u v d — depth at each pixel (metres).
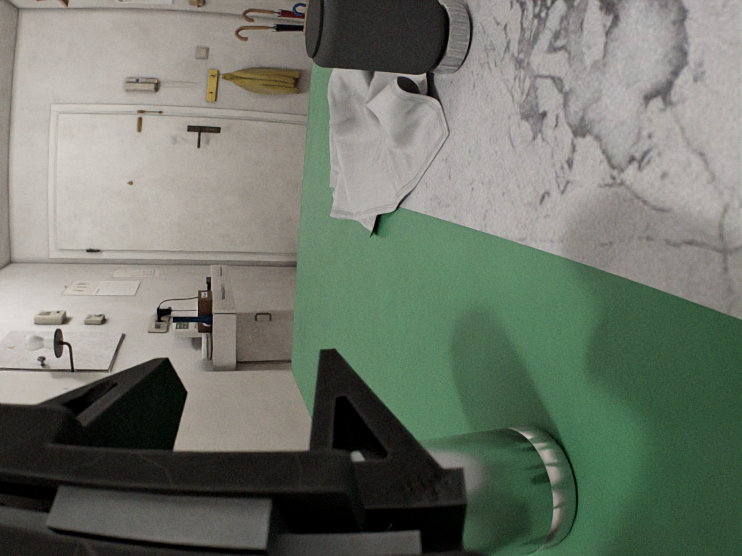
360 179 0.493
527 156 0.260
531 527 0.205
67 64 2.680
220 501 0.069
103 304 2.291
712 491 0.146
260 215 3.350
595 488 0.205
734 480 0.138
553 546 0.229
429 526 0.094
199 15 2.882
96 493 0.070
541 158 0.249
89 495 0.070
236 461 0.071
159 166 3.043
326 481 0.068
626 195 0.194
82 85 2.754
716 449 0.147
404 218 0.426
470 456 0.215
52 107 2.714
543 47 0.242
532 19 0.248
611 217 0.203
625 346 0.195
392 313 0.451
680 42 0.159
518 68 0.265
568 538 0.219
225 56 3.016
